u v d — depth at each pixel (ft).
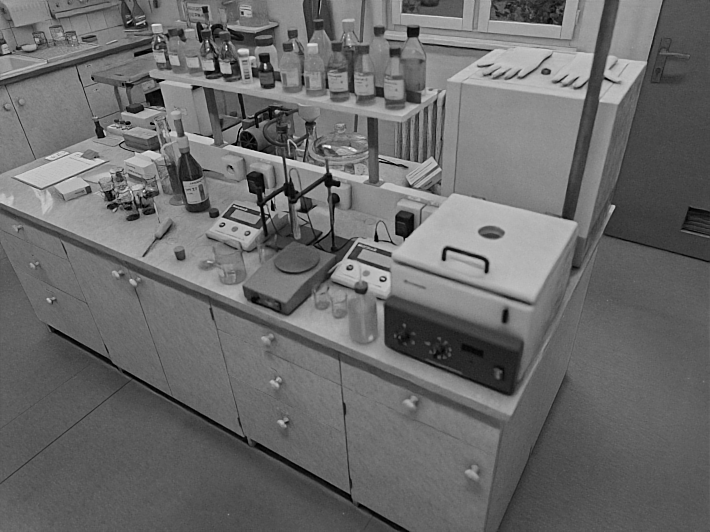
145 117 8.661
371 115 4.894
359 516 6.119
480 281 3.796
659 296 9.026
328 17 11.661
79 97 12.607
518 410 4.644
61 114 12.365
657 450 6.651
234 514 6.200
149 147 8.051
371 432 5.125
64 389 7.877
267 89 5.502
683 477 6.344
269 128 7.568
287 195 5.558
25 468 6.814
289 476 6.569
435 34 10.994
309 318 4.851
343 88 5.013
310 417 5.603
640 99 9.057
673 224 9.758
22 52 12.736
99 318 7.316
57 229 6.436
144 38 13.614
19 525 6.199
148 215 6.514
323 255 5.273
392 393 4.635
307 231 5.963
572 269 5.284
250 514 6.192
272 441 6.375
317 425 5.610
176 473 6.667
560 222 4.371
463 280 3.862
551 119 4.640
